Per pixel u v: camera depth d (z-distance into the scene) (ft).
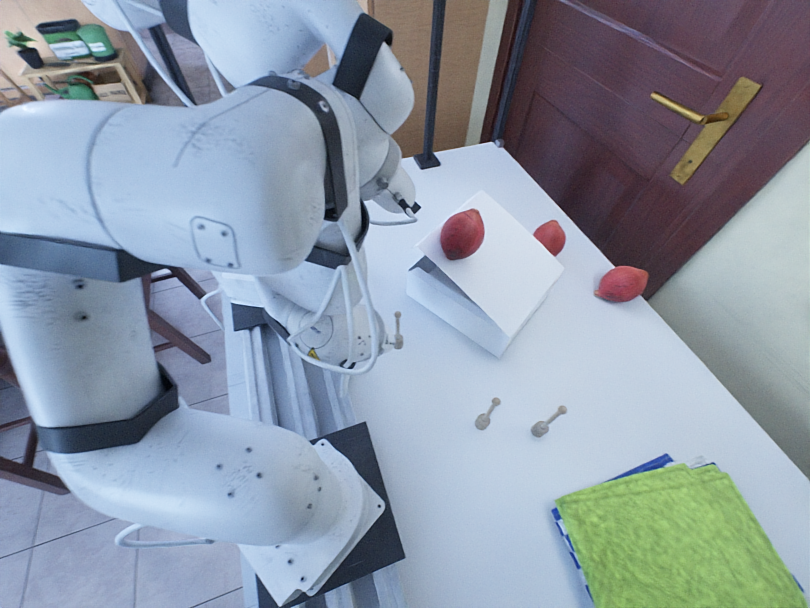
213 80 10.063
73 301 0.624
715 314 2.373
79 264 0.540
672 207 2.520
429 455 1.715
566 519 1.483
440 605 1.385
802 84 1.676
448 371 1.977
